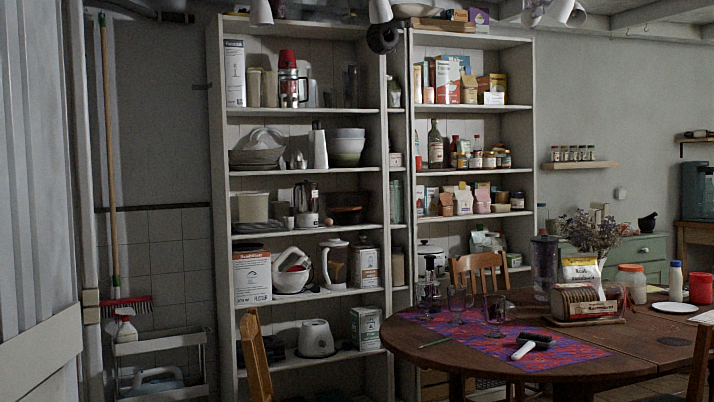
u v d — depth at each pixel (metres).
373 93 3.020
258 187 2.997
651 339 1.986
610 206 4.064
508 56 3.512
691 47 4.336
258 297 2.753
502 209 3.346
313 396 3.172
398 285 3.071
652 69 4.177
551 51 3.789
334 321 3.205
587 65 3.922
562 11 2.371
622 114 4.074
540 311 2.391
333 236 3.181
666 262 3.673
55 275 0.388
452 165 3.265
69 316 0.396
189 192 2.884
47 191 0.381
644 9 3.594
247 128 2.961
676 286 2.421
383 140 2.971
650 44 4.158
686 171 4.252
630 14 3.684
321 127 3.126
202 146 2.900
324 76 3.120
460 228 3.521
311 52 3.084
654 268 3.631
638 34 3.945
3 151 0.323
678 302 2.410
